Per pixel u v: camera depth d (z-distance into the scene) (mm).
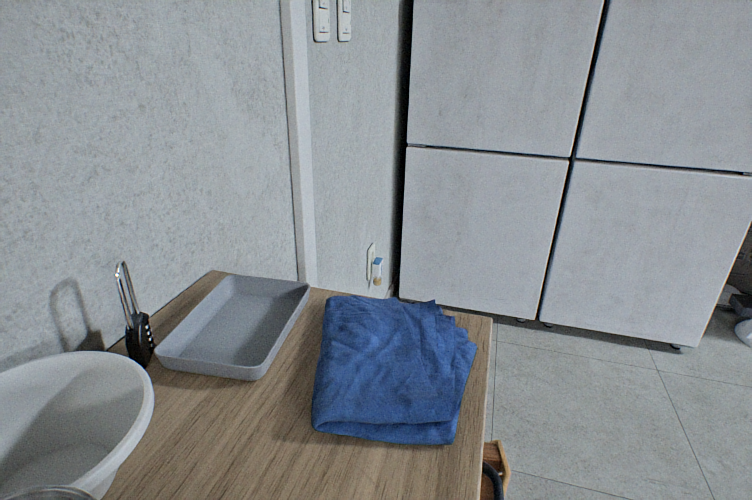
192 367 442
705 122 1391
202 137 596
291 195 887
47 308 413
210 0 574
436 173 1693
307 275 971
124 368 363
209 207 632
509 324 1900
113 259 480
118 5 443
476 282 1845
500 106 1531
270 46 732
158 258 546
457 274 1853
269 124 764
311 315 551
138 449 369
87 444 368
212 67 596
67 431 366
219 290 567
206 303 538
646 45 1348
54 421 363
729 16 1267
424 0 1456
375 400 392
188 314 504
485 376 460
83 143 426
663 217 1542
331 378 421
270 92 753
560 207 1708
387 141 1596
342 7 985
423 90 1577
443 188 1711
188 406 413
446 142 1633
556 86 1459
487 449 1042
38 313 406
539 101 1492
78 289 443
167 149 536
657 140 1447
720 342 1823
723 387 1583
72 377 369
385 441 377
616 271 1667
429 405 378
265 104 742
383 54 1390
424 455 371
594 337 1832
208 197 627
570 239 1662
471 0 1421
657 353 1748
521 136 1554
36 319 405
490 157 1613
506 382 1578
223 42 612
